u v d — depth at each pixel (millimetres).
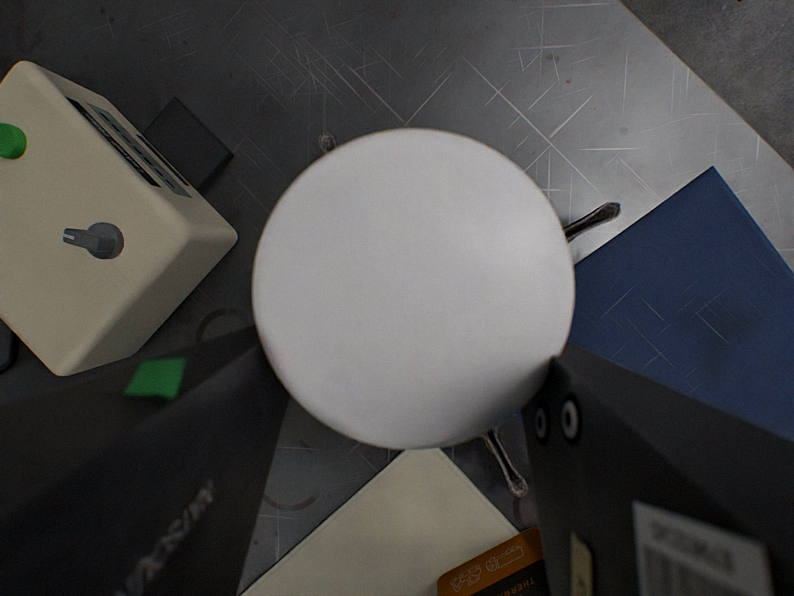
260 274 79
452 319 79
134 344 376
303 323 79
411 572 383
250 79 369
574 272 349
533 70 341
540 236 77
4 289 319
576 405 66
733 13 1110
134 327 349
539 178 347
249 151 375
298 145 369
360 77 358
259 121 371
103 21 381
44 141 305
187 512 56
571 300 79
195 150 368
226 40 369
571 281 78
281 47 364
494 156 76
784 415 332
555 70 339
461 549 376
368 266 78
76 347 316
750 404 338
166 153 371
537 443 85
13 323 320
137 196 300
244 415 74
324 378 80
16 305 319
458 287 78
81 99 328
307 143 368
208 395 60
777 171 326
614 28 332
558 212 347
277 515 399
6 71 397
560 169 345
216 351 73
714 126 329
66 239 283
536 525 370
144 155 337
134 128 373
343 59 358
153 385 55
